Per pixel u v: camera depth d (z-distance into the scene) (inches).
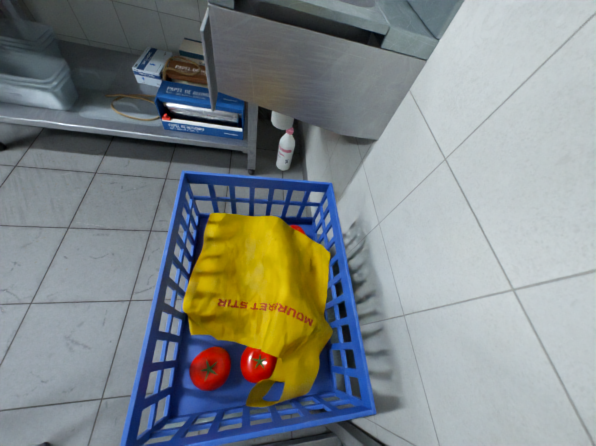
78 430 25.64
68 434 25.33
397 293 17.17
